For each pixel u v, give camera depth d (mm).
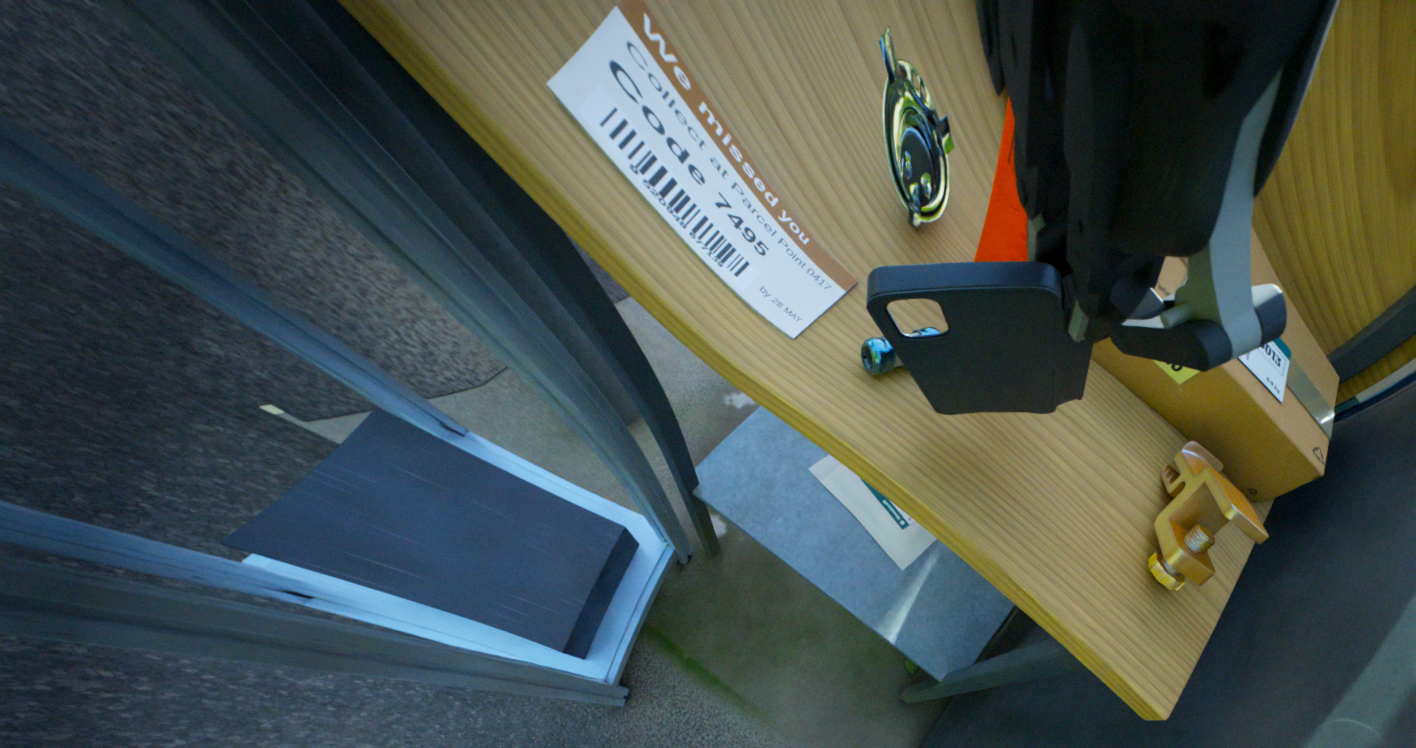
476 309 333
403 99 279
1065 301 187
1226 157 65
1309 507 443
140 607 288
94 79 687
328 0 260
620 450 478
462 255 324
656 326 855
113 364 669
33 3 683
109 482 664
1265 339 90
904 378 281
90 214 496
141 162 688
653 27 218
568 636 651
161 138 694
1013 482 321
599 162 207
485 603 599
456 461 588
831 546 777
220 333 689
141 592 287
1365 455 404
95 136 682
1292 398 336
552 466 790
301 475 698
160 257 513
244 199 705
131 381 671
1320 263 360
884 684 1166
